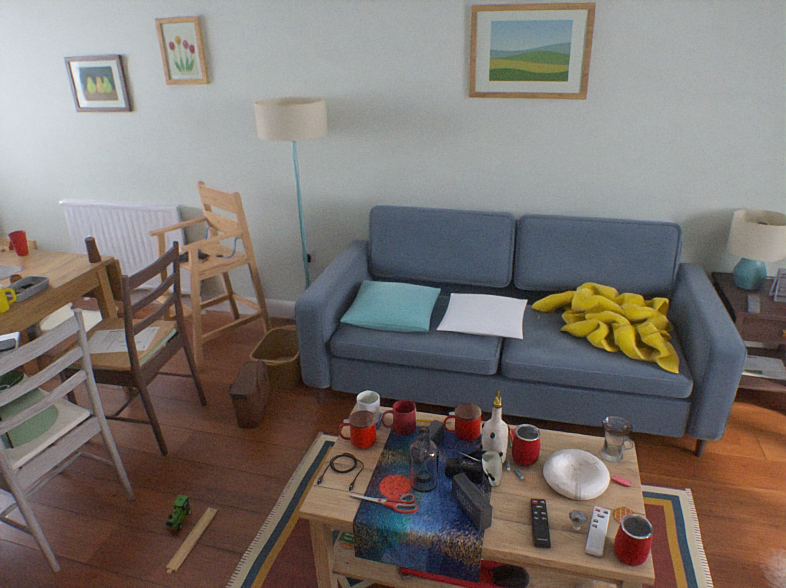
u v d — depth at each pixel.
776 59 2.401
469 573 1.596
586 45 2.558
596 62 2.597
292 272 3.526
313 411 2.781
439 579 1.775
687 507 2.150
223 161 3.323
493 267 2.863
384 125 2.984
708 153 2.633
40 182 3.751
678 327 2.589
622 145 2.720
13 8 3.253
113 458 2.177
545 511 1.626
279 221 3.396
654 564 1.931
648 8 2.450
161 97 3.251
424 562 1.624
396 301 2.644
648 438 2.532
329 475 1.808
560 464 1.772
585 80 2.622
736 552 1.966
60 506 2.243
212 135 3.270
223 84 3.119
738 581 1.860
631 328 2.373
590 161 2.790
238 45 3.003
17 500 1.818
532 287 2.863
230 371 3.121
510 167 2.906
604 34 2.540
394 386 2.615
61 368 1.876
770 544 1.988
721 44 2.434
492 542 1.556
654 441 2.512
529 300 3.015
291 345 3.217
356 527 1.635
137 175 3.522
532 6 2.548
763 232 2.459
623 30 2.513
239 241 3.531
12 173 3.783
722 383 2.172
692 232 2.804
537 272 2.811
